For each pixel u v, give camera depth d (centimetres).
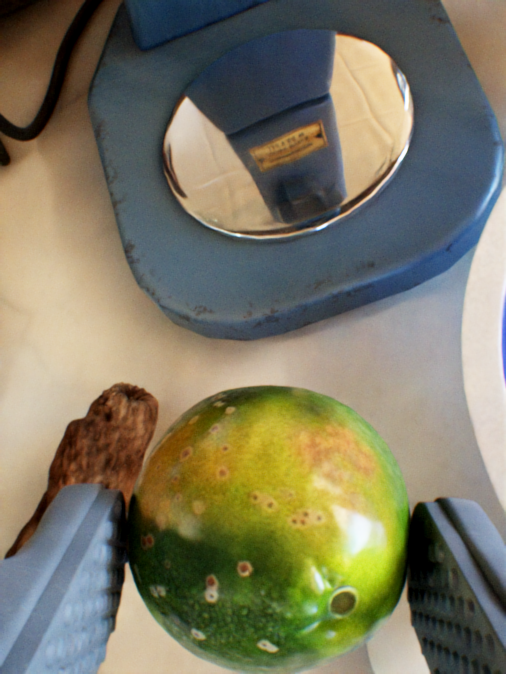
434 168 26.4
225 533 11.3
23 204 34.4
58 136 35.6
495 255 19.6
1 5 39.1
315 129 28.0
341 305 26.3
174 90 31.3
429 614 12.2
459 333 26.4
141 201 29.3
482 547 11.2
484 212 25.5
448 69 28.0
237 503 11.3
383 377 26.4
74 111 36.1
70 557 10.5
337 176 26.9
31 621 8.9
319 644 11.2
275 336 28.2
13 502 28.2
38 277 32.4
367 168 26.7
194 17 31.6
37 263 32.7
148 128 30.8
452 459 24.6
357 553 11.1
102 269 31.7
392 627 19.5
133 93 31.8
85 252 32.3
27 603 9.2
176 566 11.6
